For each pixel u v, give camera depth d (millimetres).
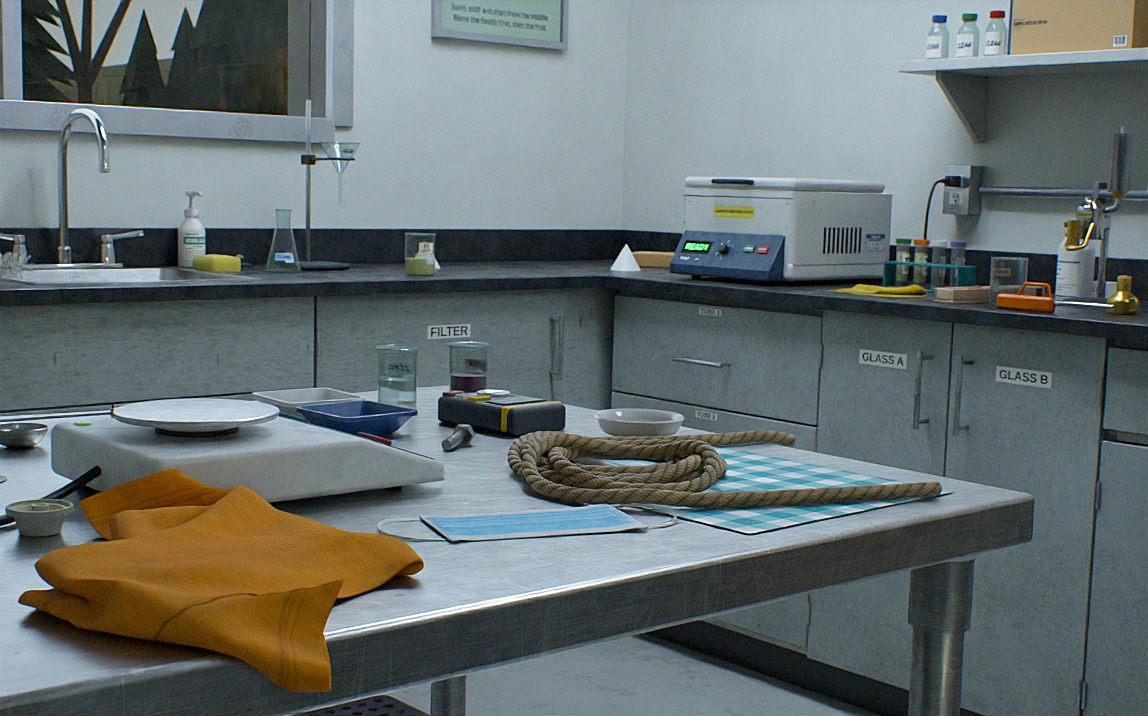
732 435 1385
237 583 802
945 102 3655
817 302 3190
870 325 3126
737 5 4145
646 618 925
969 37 3416
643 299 3637
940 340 2997
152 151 3556
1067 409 2794
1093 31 3134
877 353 3116
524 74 4249
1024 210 3509
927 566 1191
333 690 781
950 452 2995
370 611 819
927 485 1162
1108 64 3142
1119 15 3087
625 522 1040
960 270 3318
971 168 3553
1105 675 2768
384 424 1381
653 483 1151
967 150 3616
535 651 869
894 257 3771
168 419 1059
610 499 1096
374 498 1112
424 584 877
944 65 3388
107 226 3504
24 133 3356
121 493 989
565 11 4289
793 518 1076
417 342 3388
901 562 1089
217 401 1151
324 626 777
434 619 819
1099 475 2753
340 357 3261
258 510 983
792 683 3441
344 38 3845
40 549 934
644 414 1438
